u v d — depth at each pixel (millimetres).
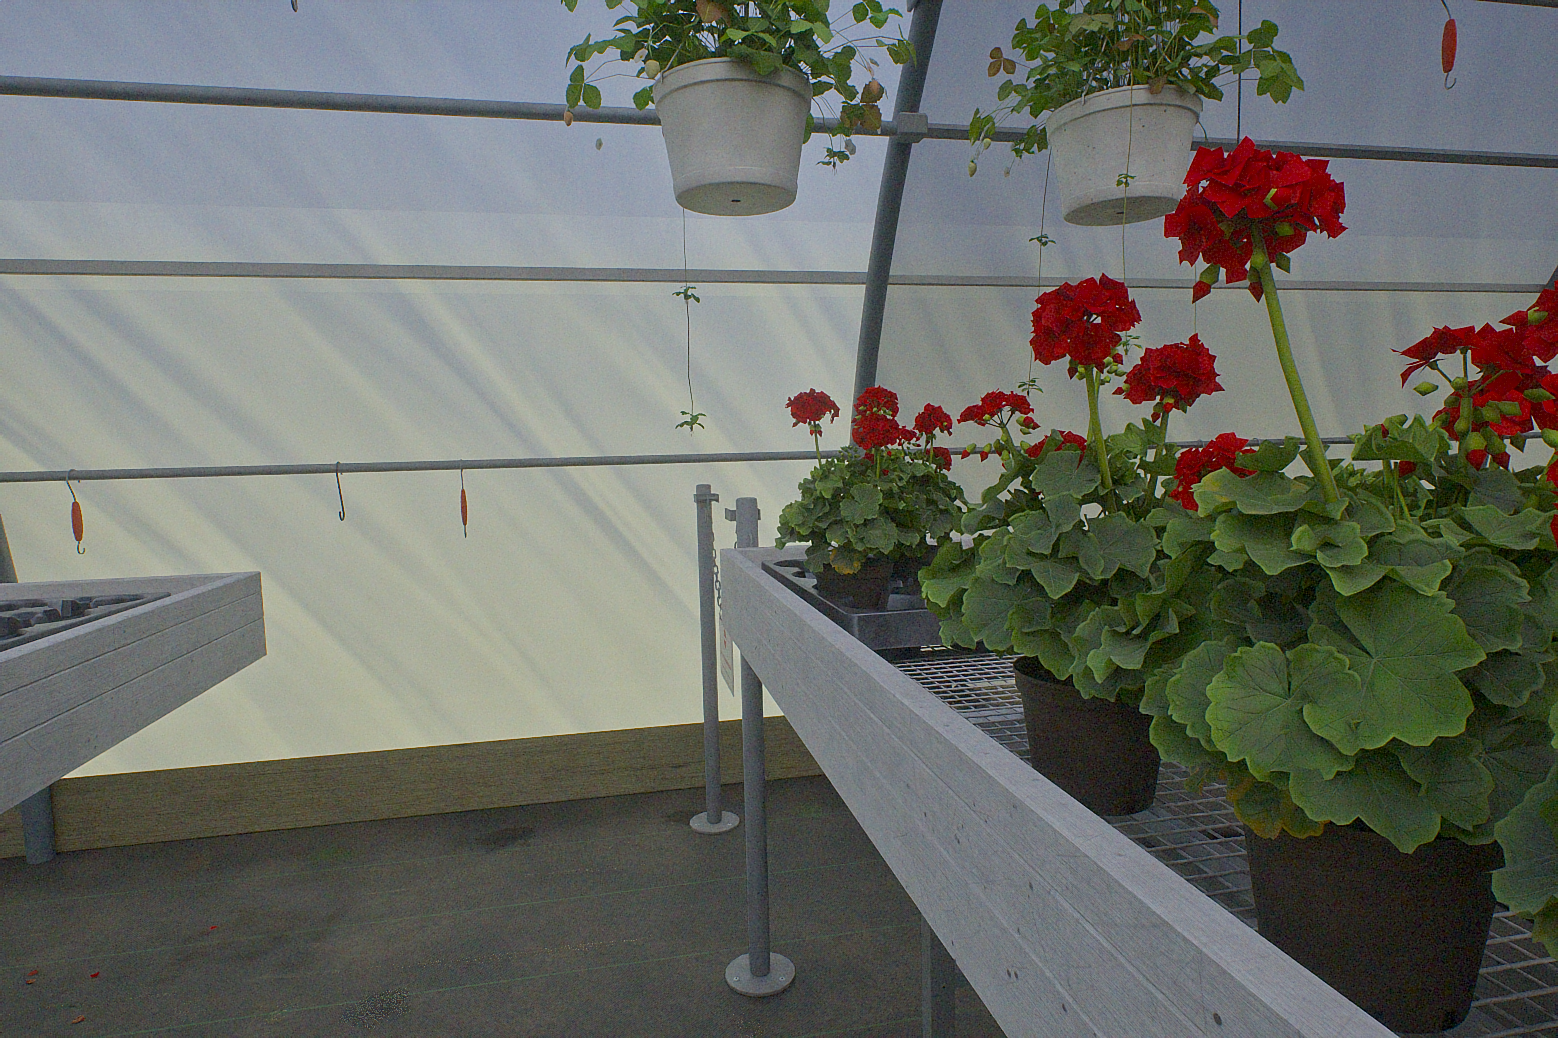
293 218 2012
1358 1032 264
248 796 2443
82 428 2170
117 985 1750
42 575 2271
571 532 2520
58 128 1819
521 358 2302
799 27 1213
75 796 2356
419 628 2497
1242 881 691
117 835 2384
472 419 2350
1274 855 400
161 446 2224
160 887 2151
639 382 2395
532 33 1847
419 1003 1667
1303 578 390
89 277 2011
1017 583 573
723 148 1326
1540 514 356
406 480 2380
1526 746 314
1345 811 306
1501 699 307
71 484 2217
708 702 2389
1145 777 603
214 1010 1662
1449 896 362
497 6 1801
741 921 1927
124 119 1829
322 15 1761
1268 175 356
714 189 1367
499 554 2496
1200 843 563
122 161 1878
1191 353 615
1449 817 296
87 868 2262
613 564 2571
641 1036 1556
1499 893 252
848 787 779
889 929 1880
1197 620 423
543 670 2587
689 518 2579
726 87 1304
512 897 2058
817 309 2388
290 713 2457
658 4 1331
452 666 2532
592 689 2621
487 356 2282
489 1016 1623
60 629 1070
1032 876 438
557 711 2578
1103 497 583
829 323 2416
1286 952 405
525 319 2252
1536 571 416
